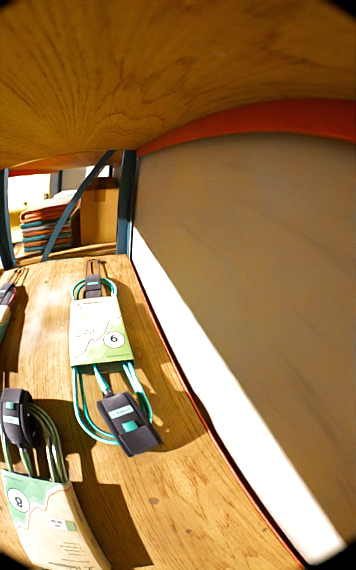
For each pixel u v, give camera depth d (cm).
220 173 15.7
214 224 18.2
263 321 13.1
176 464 13.6
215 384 19.9
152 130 21.5
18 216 143.3
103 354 25.3
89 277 44.1
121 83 6.2
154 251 37.9
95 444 14.4
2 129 6.3
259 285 13.4
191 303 24.8
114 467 11.8
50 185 147.8
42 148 22.4
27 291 38.3
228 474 11.4
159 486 9.9
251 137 10.5
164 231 31.7
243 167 12.6
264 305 13.0
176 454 15.1
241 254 15.1
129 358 25.7
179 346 29.9
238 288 15.9
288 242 10.3
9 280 38.4
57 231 49.5
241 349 15.6
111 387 23.8
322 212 7.1
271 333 12.2
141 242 47.9
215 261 18.9
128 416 16.2
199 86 6.6
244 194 13.4
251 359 14.2
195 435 18.1
